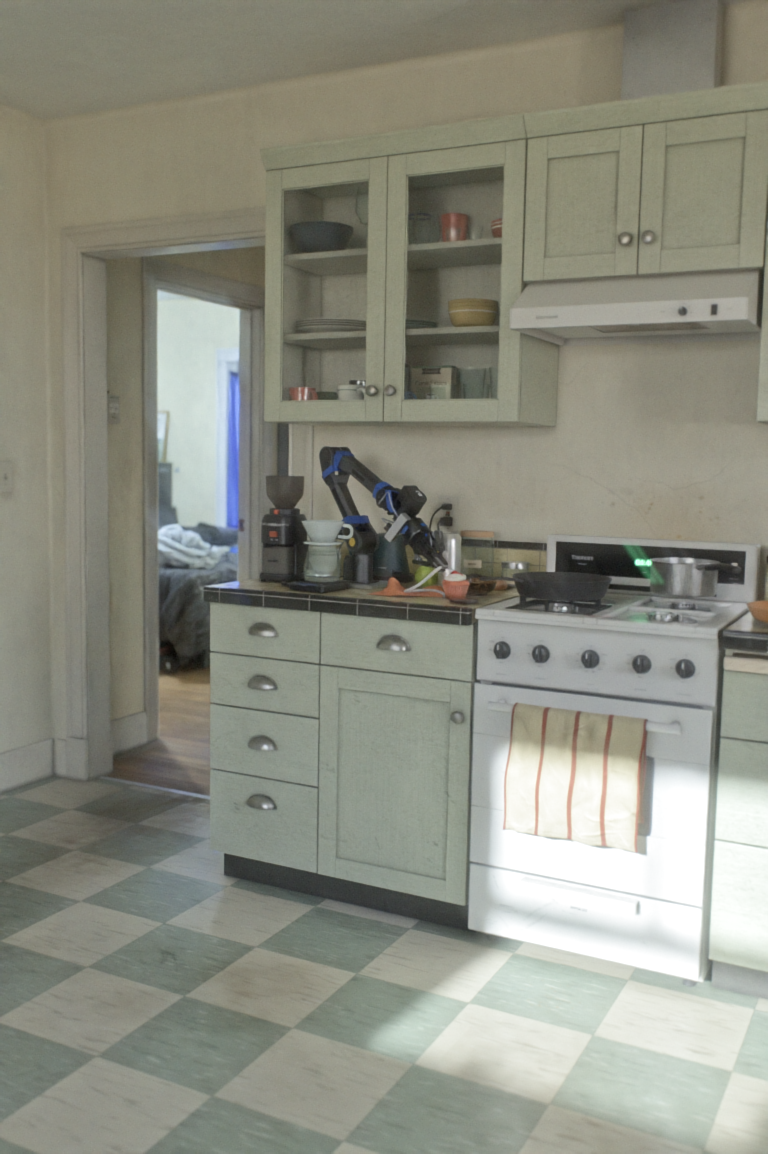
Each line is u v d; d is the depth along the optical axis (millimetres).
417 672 2930
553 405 3293
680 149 2778
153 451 4824
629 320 2748
